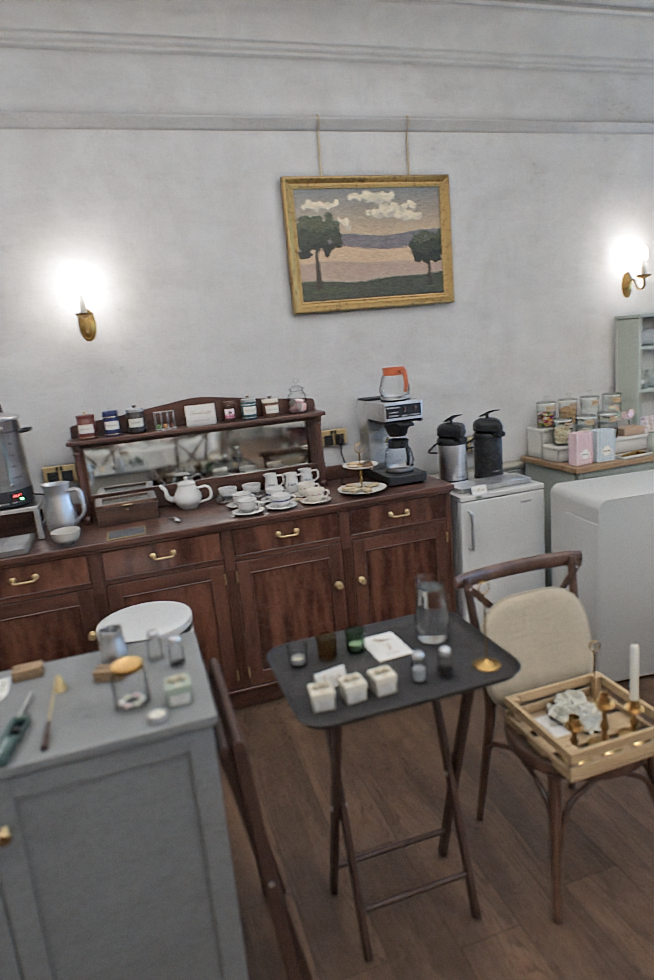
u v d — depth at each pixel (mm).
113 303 2950
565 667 1995
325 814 2230
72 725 1344
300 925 1811
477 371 3590
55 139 2764
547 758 1737
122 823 1334
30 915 1300
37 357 2892
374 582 3015
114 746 1279
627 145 3630
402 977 1637
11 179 2740
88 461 2982
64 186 2806
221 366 3151
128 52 2791
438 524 3062
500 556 3180
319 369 3306
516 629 1958
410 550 3045
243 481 3218
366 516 2936
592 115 3530
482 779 2076
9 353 2855
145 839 1357
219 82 2923
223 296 3095
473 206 3409
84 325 2911
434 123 3240
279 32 2923
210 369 3137
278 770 2487
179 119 2876
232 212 3040
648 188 3722
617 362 3806
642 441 3615
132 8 2705
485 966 1645
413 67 3182
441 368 3518
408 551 3042
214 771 1369
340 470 3369
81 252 2872
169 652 1639
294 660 1713
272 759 2557
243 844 2128
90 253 2884
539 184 3505
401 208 3265
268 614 2878
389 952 1707
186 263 3017
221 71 2918
